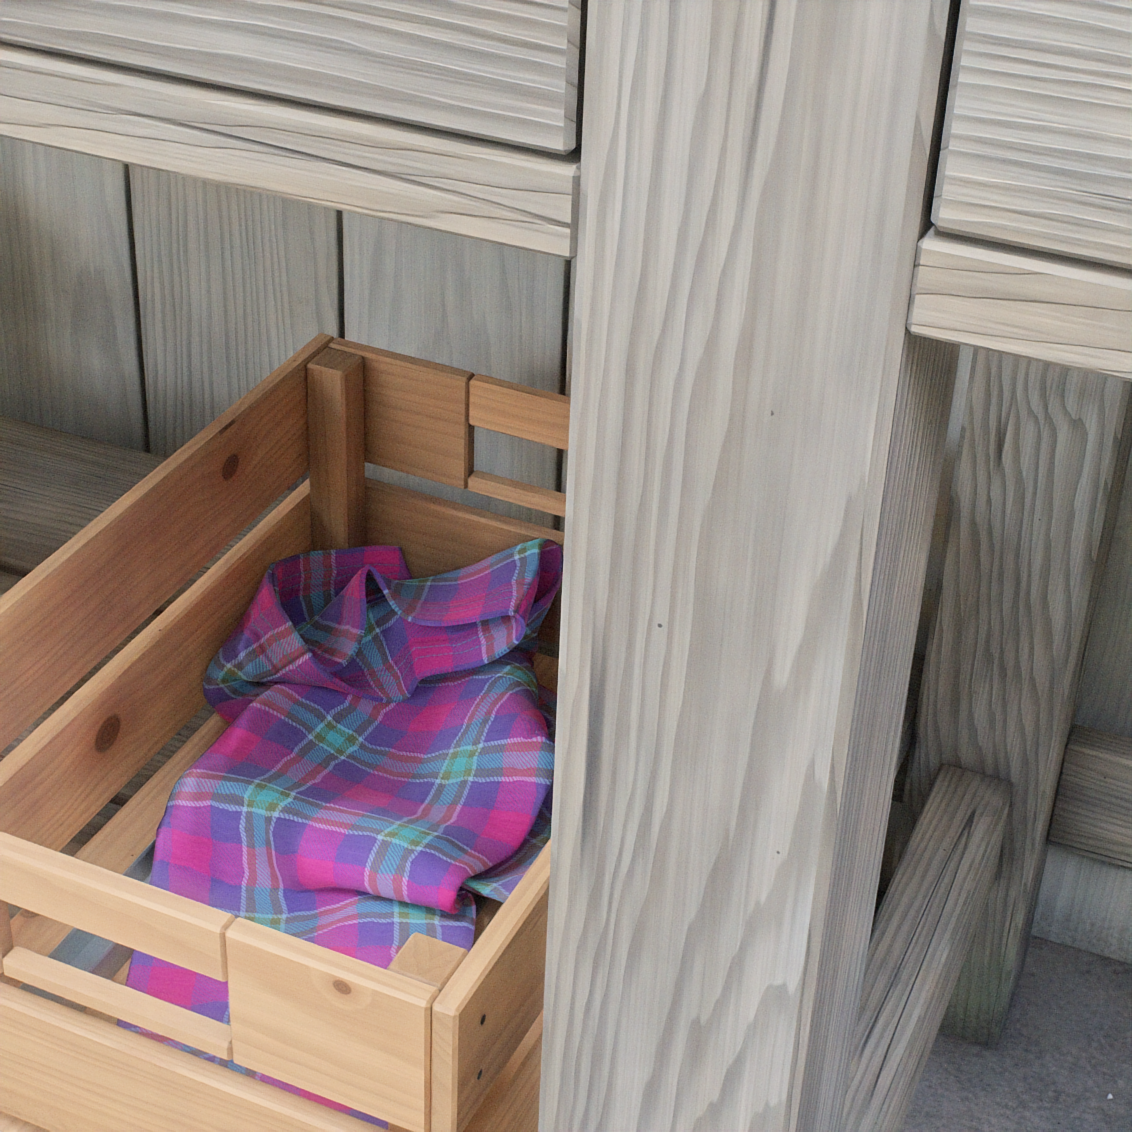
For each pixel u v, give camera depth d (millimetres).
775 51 443
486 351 1273
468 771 1047
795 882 551
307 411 1129
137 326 1366
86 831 1069
